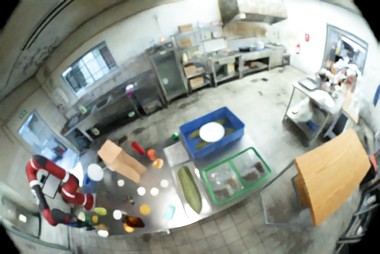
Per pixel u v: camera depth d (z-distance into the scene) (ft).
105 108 7.771
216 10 6.829
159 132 8.130
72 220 1.110
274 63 9.870
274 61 9.686
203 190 2.484
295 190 3.348
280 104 6.909
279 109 6.653
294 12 5.147
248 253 2.384
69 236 3.198
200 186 2.605
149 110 9.525
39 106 4.891
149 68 8.978
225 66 9.776
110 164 2.235
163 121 8.811
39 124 7.714
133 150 7.608
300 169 1.618
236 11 5.550
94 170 3.256
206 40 8.287
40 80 4.742
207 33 8.241
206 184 2.539
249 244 2.663
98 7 3.517
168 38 7.775
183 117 8.531
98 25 5.057
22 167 2.150
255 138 5.880
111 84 8.607
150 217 2.290
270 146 5.277
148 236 3.751
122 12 5.153
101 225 1.791
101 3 3.262
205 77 11.193
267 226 2.919
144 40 7.302
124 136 8.885
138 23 6.219
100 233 1.557
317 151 1.634
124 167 2.611
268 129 5.972
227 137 2.904
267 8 5.064
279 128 5.759
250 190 2.197
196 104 9.174
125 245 3.397
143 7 5.434
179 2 5.845
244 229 3.198
